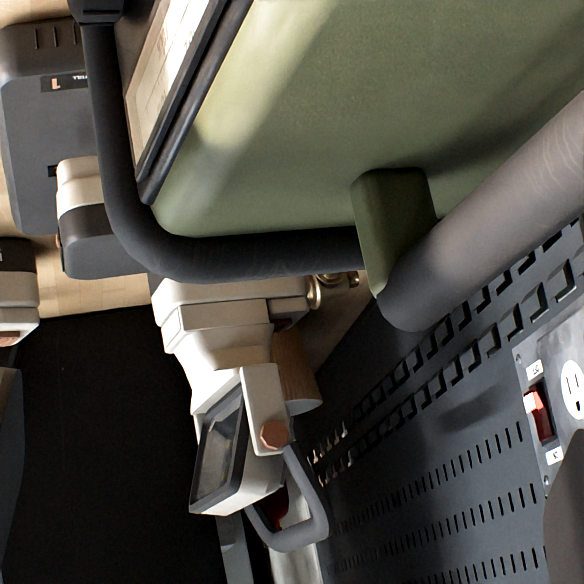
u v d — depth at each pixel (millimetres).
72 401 1098
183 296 965
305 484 901
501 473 960
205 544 1078
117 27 407
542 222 285
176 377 1122
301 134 333
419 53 296
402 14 274
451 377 1037
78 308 1111
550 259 812
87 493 1074
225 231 401
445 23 283
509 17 285
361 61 295
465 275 322
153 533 1073
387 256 362
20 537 1051
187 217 385
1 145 671
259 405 910
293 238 413
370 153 357
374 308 1274
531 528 908
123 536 1068
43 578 1043
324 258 418
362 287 1235
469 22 284
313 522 916
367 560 1461
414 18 277
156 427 1104
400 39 287
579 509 156
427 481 1166
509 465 940
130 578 1057
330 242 417
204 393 998
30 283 889
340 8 266
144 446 1096
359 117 329
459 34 290
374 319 1280
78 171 623
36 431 1084
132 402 1107
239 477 898
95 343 1119
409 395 1189
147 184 384
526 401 753
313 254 415
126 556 1062
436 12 276
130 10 385
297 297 1005
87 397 1102
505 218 292
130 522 1073
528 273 853
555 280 795
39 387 1097
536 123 358
